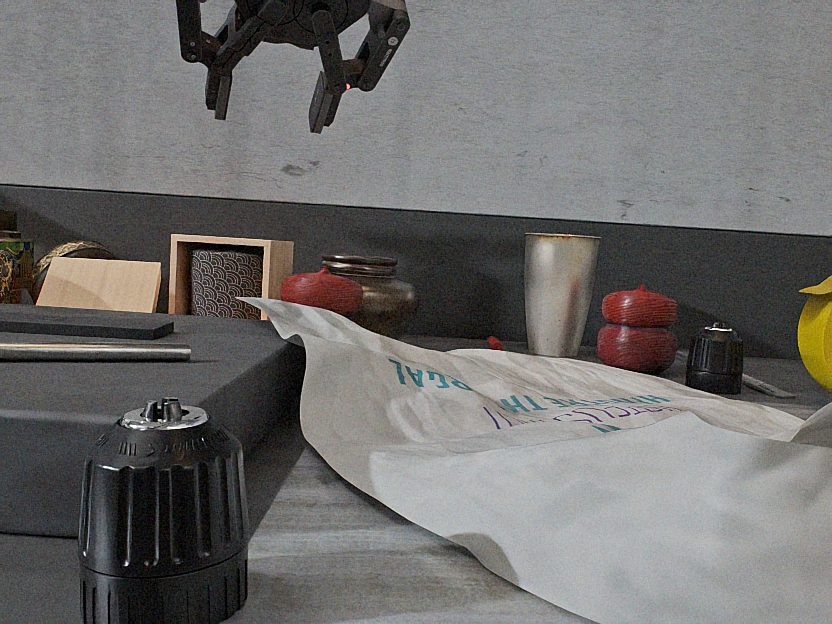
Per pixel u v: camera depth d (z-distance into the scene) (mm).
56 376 280
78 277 616
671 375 649
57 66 826
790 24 811
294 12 423
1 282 565
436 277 840
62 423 225
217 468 180
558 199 830
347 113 826
